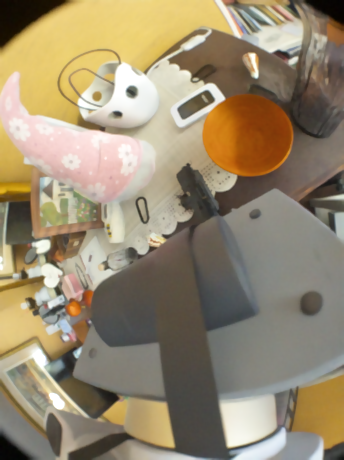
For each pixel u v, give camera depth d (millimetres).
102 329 57
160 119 270
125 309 52
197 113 223
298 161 184
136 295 51
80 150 168
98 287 69
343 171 365
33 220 255
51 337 1156
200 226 54
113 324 54
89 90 197
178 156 273
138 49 188
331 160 155
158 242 316
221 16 113
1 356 541
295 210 57
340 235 524
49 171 161
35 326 1075
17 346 770
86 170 188
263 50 129
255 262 52
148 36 157
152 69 228
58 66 120
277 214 63
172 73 225
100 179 211
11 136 88
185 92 230
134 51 190
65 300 779
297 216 54
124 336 53
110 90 231
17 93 60
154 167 302
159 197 313
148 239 316
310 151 169
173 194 297
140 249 374
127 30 118
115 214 347
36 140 115
